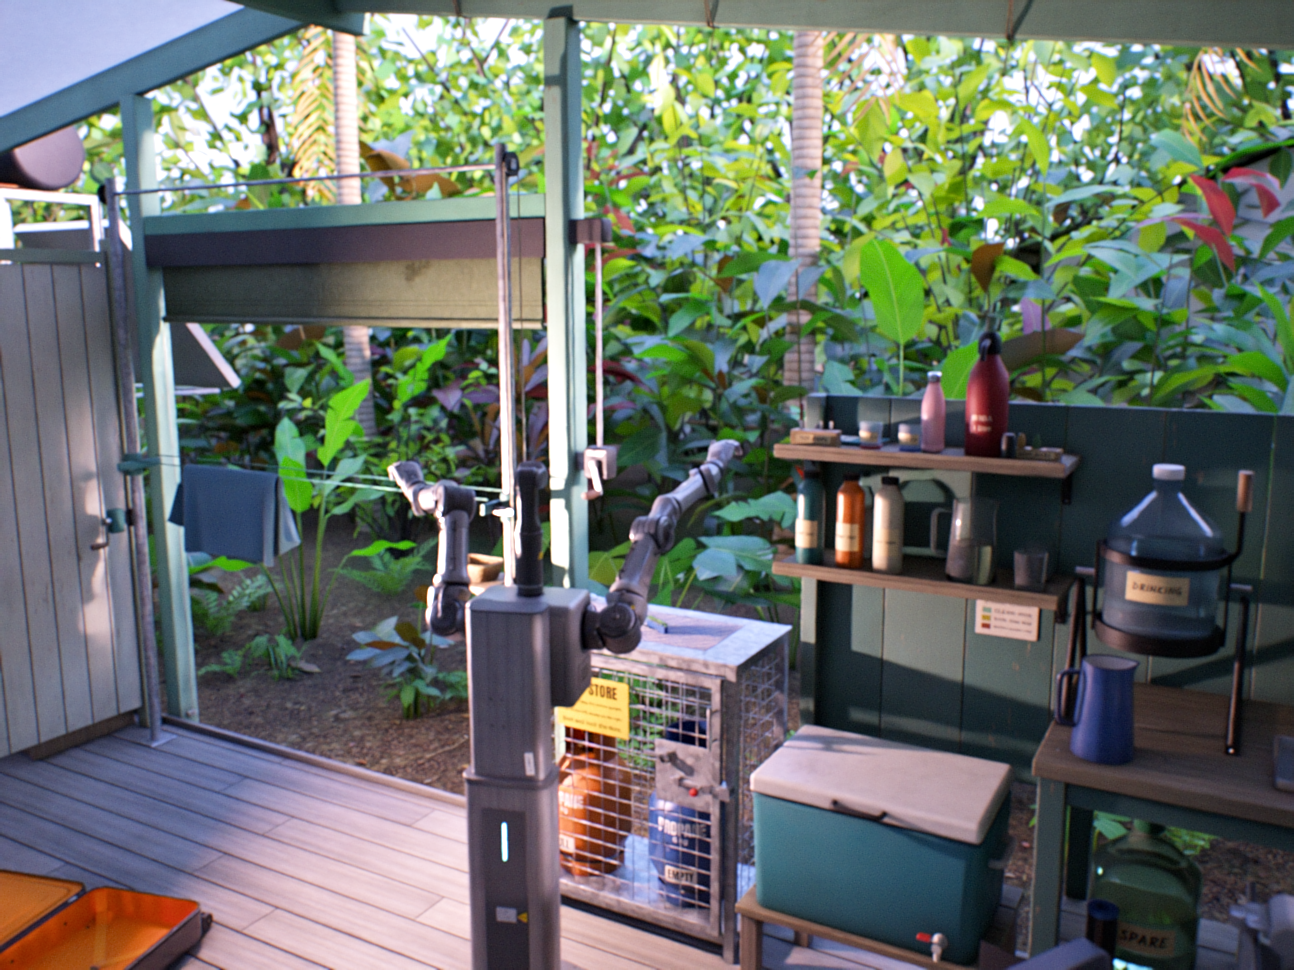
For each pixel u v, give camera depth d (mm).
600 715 3094
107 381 4411
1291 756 2257
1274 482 2499
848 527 2795
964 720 2939
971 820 2432
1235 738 2289
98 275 4342
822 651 3115
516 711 2388
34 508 4187
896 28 2849
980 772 2675
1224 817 2114
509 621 2357
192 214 4232
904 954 2529
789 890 2672
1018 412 2754
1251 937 1685
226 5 3933
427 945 3112
